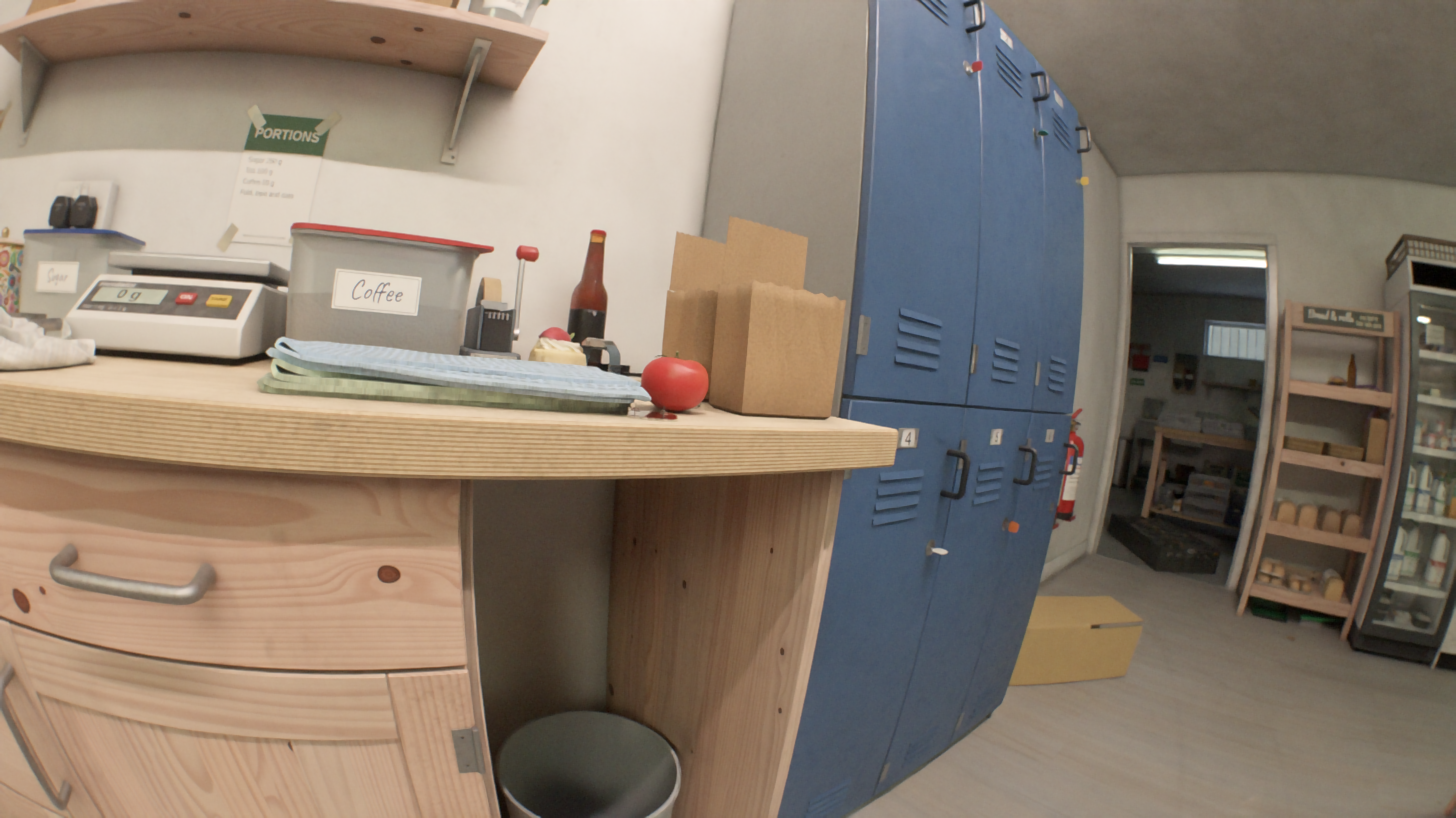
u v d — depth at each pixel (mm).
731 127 942
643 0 875
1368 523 1236
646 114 921
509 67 689
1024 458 1029
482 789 320
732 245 537
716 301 584
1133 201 2661
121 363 233
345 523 264
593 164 877
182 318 302
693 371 434
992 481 943
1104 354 2626
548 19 778
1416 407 859
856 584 728
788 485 583
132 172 388
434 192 726
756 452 412
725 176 947
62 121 242
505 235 807
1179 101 1696
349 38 530
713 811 655
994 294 875
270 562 233
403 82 659
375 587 276
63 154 266
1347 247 1437
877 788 893
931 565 846
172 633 181
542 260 850
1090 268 2374
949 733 1048
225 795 185
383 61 618
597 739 743
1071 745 1063
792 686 549
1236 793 637
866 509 718
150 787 135
